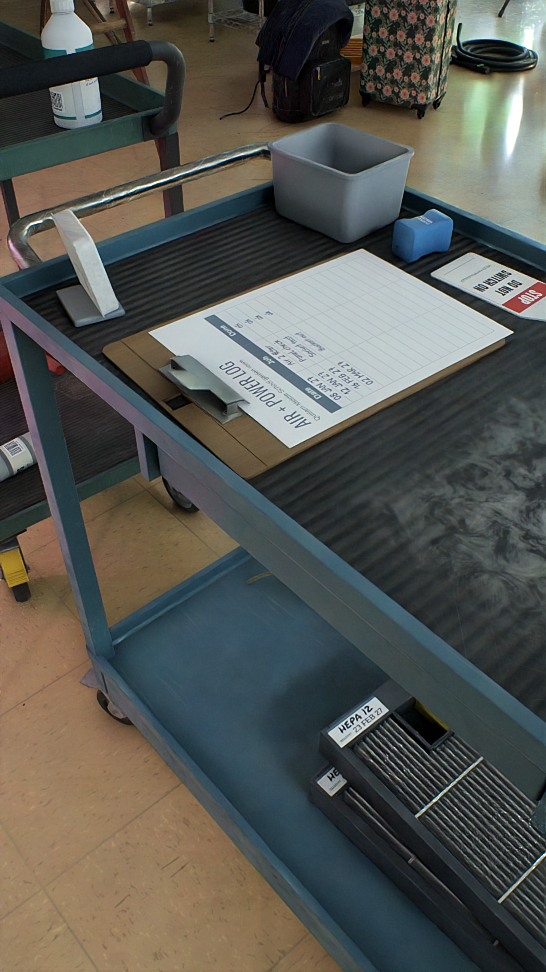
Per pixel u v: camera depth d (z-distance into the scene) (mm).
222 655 1240
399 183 910
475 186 3014
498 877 918
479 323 782
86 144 1127
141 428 665
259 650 1247
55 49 1130
